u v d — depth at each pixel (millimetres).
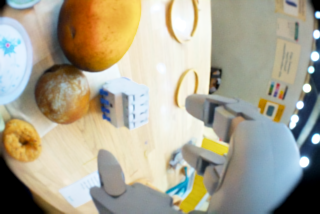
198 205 2097
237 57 1819
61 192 254
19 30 114
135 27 196
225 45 1868
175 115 568
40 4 165
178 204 486
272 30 1354
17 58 116
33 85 193
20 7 126
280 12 1185
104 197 55
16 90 128
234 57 1848
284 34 1259
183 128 656
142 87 290
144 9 335
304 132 3225
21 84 132
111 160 90
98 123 319
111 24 161
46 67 207
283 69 1418
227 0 1579
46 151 226
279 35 1312
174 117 567
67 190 269
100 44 168
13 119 161
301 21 1026
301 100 6372
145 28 354
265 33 1434
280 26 1257
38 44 186
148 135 473
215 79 1928
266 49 1502
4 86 106
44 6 172
